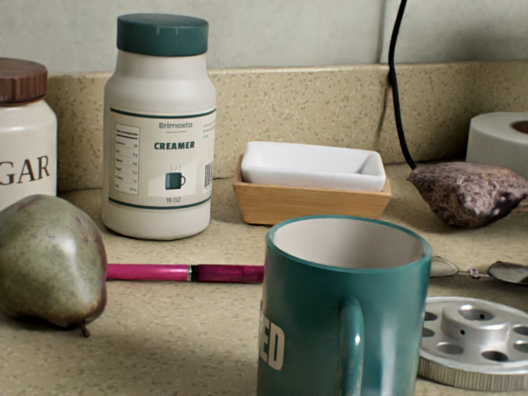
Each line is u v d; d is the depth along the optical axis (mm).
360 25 983
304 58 964
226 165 933
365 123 994
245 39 928
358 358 435
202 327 621
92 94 852
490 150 945
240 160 861
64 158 856
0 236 585
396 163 1028
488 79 1054
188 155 748
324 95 962
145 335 605
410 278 472
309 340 475
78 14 847
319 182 796
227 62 926
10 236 582
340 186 796
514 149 924
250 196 797
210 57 916
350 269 461
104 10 857
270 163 867
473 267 754
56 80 833
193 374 561
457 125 1051
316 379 479
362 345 437
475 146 967
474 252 786
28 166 680
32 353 573
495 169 832
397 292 469
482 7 1049
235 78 912
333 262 541
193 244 762
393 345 478
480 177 815
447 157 1057
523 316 637
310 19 955
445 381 569
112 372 557
